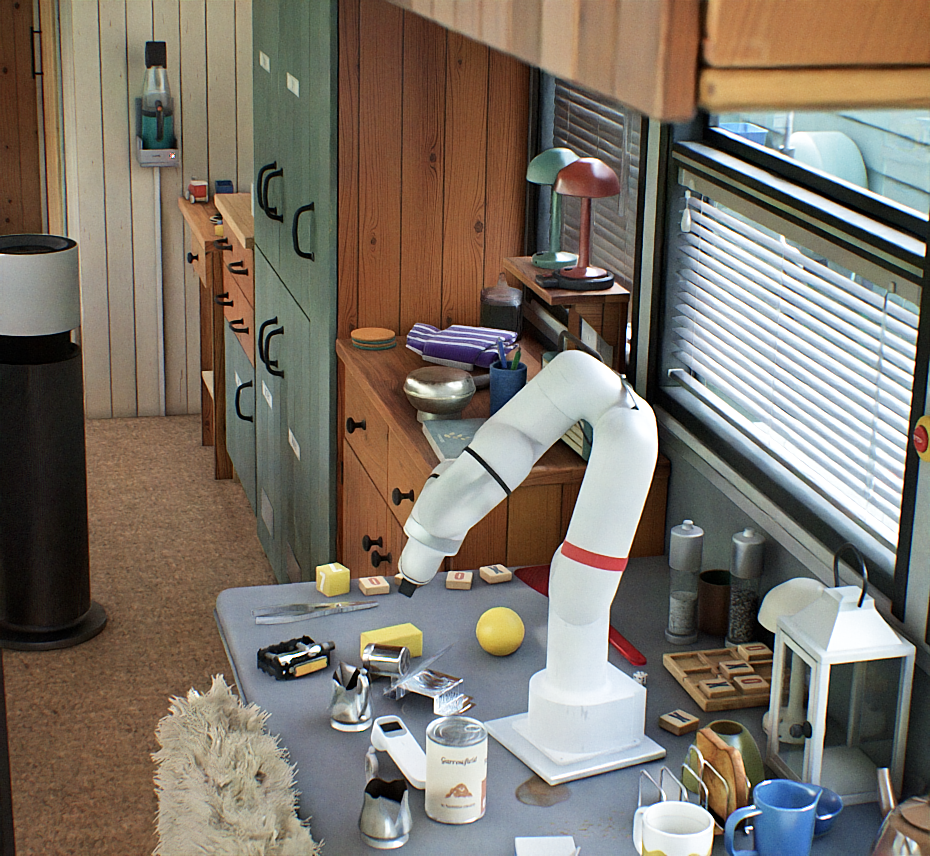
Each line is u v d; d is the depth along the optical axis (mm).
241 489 5742
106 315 6276
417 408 3417
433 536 2467
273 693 2709
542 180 3519
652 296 3305
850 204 2675
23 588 4603
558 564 2383
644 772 2344
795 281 2831
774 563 2862
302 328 4315
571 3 752
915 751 2455
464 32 913
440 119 3922
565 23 760
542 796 2442
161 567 5138
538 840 2285
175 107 6135
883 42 678
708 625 2932
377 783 2343
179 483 5781
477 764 2356
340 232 3939
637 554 3308
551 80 3893
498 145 3969
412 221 3971
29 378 4451
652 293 3304
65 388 4503
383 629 2832
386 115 3892
